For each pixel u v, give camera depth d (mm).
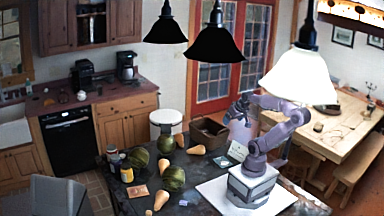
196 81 3910
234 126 3971
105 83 2850
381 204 2212
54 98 2389
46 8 2000
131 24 2637
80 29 2597
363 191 2485
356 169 2210
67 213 1329
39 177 1374
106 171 1414
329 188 2404
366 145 2646
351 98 3308
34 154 2190
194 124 1836
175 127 2587
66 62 2651
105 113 2555
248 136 3705
